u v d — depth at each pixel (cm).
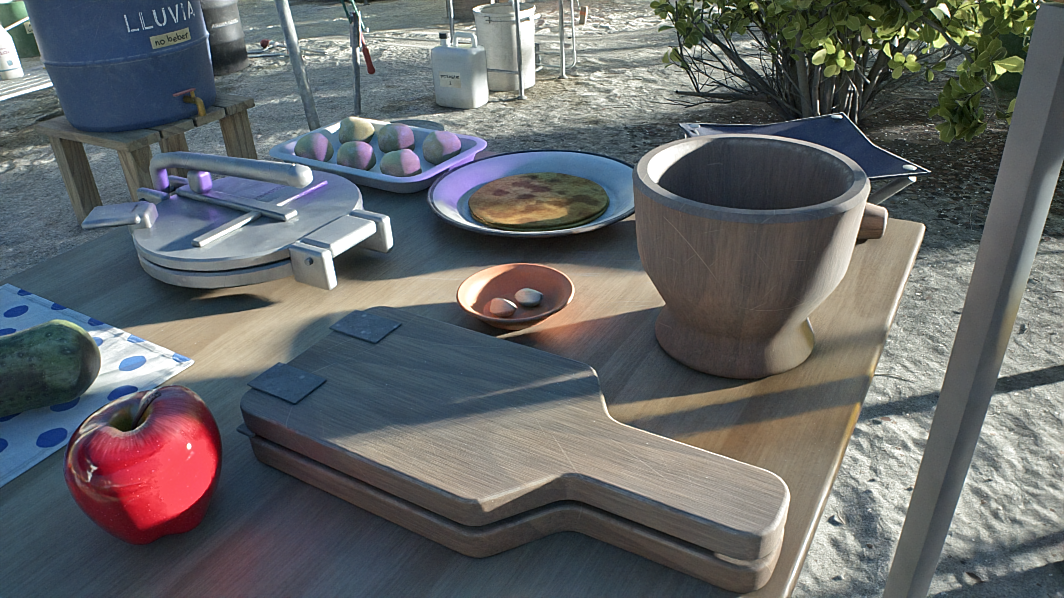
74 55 218.5
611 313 58.9
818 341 54.4
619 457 39.2
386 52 470.7
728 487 37.0
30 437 48.8
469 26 528.0
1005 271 45.8
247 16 613.9
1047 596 118.2
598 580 37.6
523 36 370.2
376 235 67.2
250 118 363.8
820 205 43.8
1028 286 199.5
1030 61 41.3
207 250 62.7
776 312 47.0
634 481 37.7
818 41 249.6
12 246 251.5
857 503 137.7
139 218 66.6
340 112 364.2
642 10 550.6
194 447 38.9
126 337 58.9
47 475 45.8
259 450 45.3
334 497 43.3
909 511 58.4
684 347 52.0
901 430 153.9
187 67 234.7
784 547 38.8
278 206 68.2
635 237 69.9
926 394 163.3
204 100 244.9
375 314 52.4
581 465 38.8
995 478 140.9
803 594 121.7
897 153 286.1
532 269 61.8
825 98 302.5
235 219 66.7
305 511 42.5
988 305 47.5
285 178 63.8
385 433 41.6
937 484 54.9
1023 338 179.2
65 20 213.4
